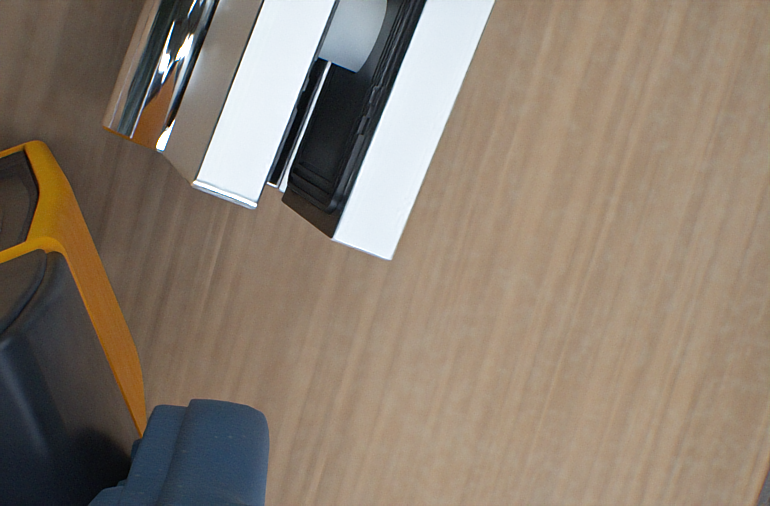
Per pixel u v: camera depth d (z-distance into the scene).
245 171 0.158
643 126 0.268
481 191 0.266
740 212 0.276
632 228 0.273
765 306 0.282
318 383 0.269
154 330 0.261
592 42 0.263
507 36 0.260
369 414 0.272
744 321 0.282
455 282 0.269
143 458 0.116
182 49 0.194
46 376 0.117
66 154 0.251
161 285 0.259
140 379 0.167
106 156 0.252
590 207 0.270
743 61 0.269
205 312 0.262
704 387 0.283
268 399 0.268
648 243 0.274
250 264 0.261
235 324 0.263
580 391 0.279
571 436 0.281
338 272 0.264
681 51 0.266
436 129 0.161
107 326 0.150
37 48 0.246
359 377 0.270
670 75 0.267
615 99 0.266
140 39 0.197
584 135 0.267
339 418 0.271
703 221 0.275
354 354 0.269
